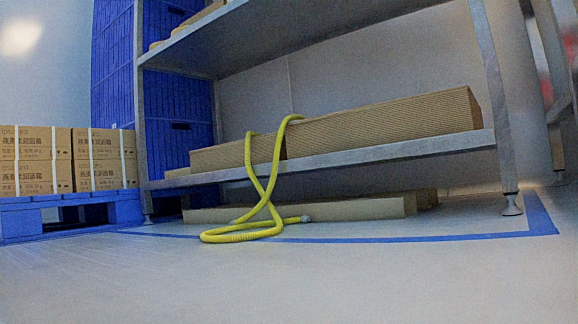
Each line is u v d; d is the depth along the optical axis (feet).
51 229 4.237
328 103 4.615
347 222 2.691
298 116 3.221
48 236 3.271
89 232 3.684
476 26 1.962
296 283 1.224
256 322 0.887
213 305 1.053
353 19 3.944
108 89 5.295
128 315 0.977
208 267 1.613
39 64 6.093
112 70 5.203
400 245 1.620
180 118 5.083
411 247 1.542
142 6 4.467
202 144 5.384
